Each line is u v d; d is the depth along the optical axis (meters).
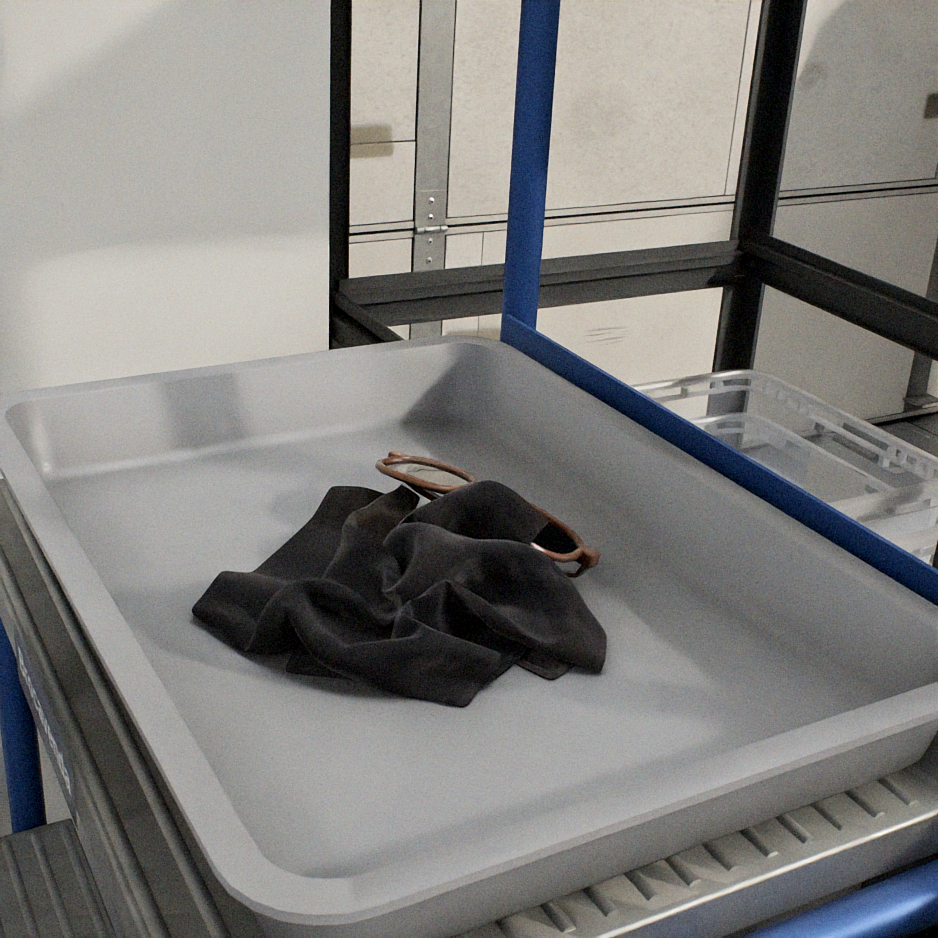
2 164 0.766
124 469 0.757
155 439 0.768
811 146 2.495
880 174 2.608
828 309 1.589
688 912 0.468
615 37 2.201
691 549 0.680
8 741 0.828
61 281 0.808
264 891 0.391
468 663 0.565
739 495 0.659
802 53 2.397
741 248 1.706
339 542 0.687
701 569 0.673
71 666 0.584
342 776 0.514
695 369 2.576
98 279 0.819
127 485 0.740
